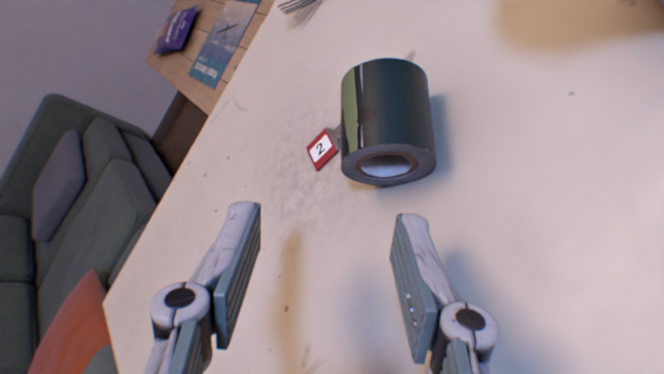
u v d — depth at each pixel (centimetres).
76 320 101.5
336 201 26.7
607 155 17.2
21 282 159.7
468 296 19.1
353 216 25.3
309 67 33.5
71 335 99.2
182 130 225.0
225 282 13.5
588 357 15.5
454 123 22.7
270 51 38.5
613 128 17.4
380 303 22.1
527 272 17.8
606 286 15.8
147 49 214.6
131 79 216.4
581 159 17.9
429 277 14.4
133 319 39.2
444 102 23.6
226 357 28.8
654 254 15.2
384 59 21.6
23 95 194.8
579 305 16.2
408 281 15.4
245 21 115.6
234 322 14.5
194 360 11.7
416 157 20.7
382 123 20.0
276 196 30.9
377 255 23.2
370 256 23.5
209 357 13.5
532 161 19.2
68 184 159.2
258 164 33.9
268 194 31.7
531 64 20.8
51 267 157.8
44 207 164.5
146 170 171.8
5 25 181.1
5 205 191.3
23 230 182.4
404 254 16.2
